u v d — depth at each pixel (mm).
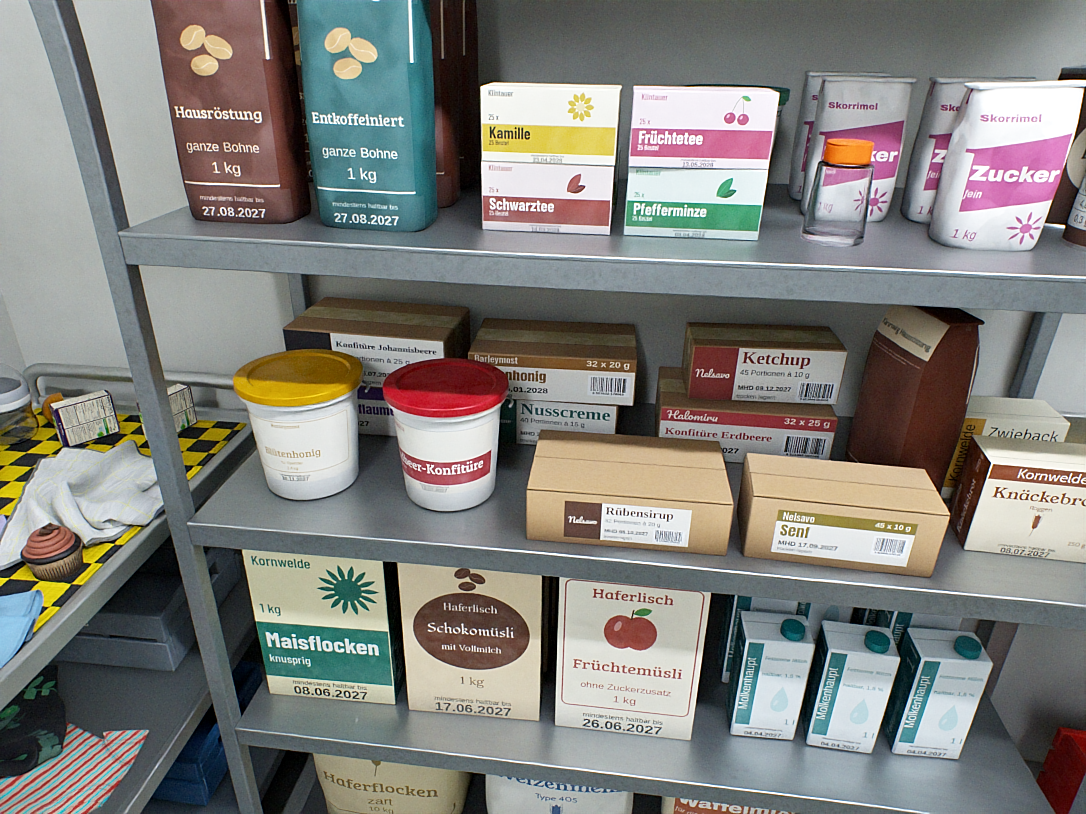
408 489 997
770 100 735
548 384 1087
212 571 1358
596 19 1046
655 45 1052
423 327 1117
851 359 1217
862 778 1063
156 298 1326
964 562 907
